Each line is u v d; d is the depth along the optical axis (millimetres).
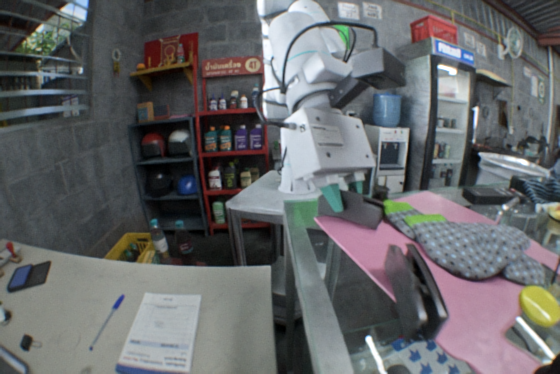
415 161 1742
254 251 1746
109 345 235
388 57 210
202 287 414
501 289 133
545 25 1368
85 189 1066
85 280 368
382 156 1900
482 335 99
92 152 1143
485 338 95
